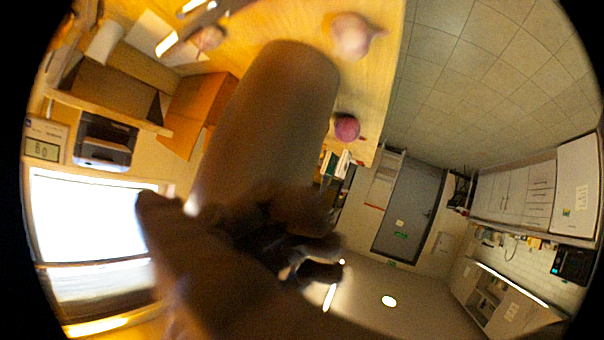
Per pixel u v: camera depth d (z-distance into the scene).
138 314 0.379
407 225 3.055
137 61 0.277
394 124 2.178
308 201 0.050
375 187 3.185
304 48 0.207
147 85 0.365
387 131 2.515
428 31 0.674
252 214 0.051
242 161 0.173
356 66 0.228
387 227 3.165
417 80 1.167
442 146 2.091
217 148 0.181
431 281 2.412
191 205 0.177
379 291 1.838
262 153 0.179
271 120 0.185
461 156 2.045
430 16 0.565
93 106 0.125
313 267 0.069
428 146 2.336
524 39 0.243
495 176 1.552
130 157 0.254
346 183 3.349
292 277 0.070
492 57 0.527
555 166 0.502
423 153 2.711
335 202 2.071
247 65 0.318
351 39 0.128
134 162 0.407
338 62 0.233
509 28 0.276
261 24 0.184
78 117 0.147
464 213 2.200
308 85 0.208
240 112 0.186
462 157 2.055
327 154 1.048
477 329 0.914
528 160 0.958
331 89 0.244
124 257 0.357
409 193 3.124
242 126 0.180
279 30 0.192
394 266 2.869
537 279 0.518
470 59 0.666
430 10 0.527
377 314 1.346
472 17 0.401
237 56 0.286
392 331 1.088
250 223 0.051
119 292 0.290
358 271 2.313
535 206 0.722
